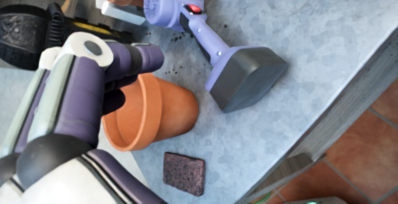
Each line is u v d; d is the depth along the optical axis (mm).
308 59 254
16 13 332
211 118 352
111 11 453
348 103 744
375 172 834
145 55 82
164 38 450
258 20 304
